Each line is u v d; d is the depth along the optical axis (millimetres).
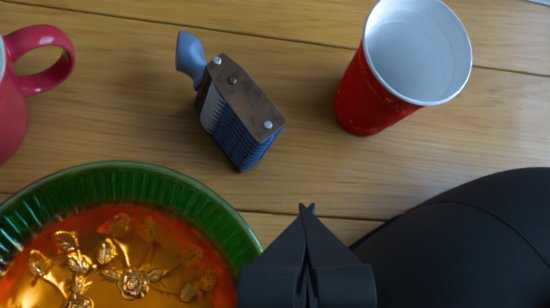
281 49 518
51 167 448
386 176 511
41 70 465
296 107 508
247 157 448
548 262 361
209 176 475
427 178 520
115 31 487
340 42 534
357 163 508
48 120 457
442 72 453
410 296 361
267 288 210
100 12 489
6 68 364
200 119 481
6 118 393
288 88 511
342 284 209
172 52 494
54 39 390
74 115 462
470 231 379
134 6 497
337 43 533
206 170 476
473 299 350
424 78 476
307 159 498
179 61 444
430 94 459
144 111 476
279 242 246
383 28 460
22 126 433
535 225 375
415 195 513
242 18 517
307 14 533
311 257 235
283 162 493
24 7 475
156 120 477
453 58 443
